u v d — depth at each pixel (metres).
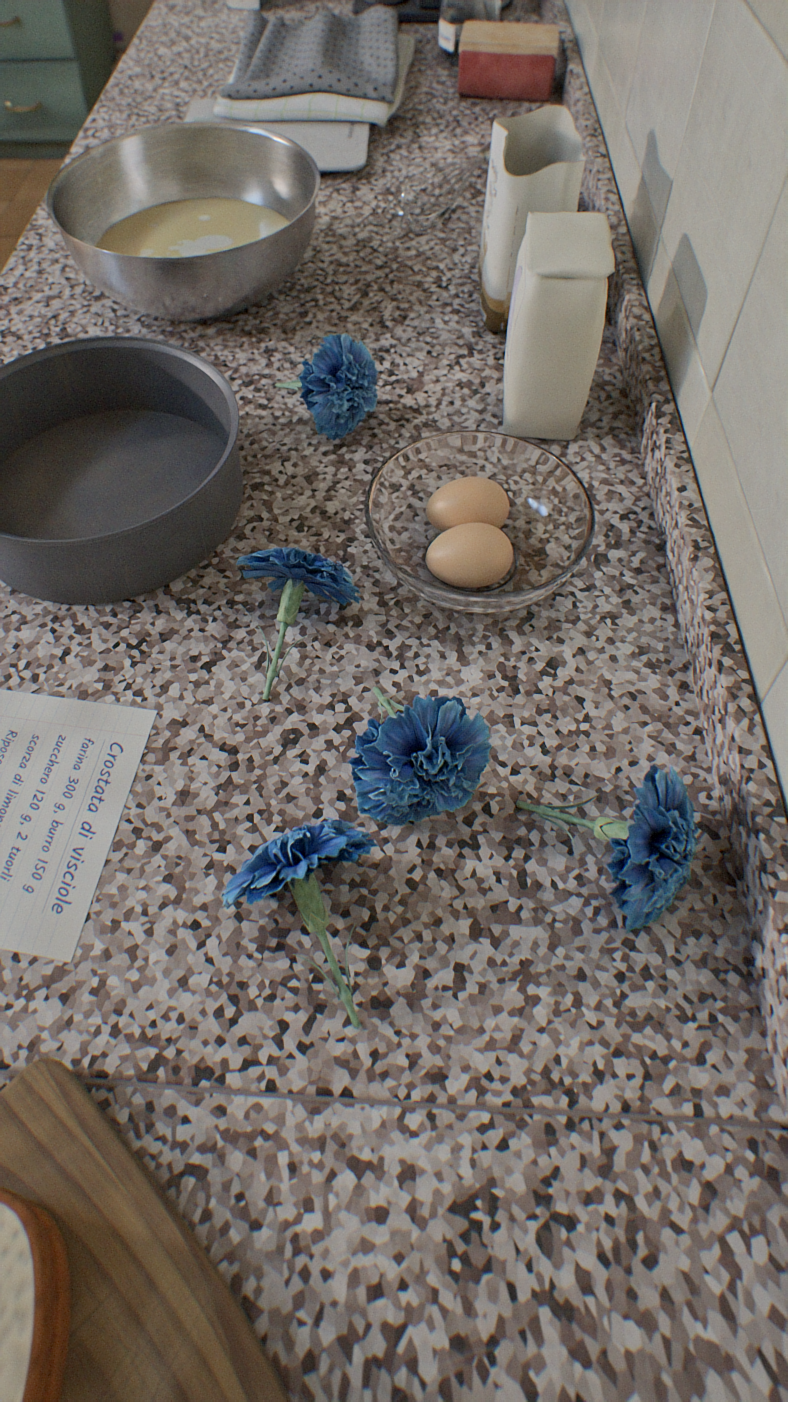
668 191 0.723
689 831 0.468
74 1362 0.361
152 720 0.567
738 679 0.520
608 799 0.525
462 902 0.489
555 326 0.640
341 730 0.559
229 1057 0.442
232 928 0.483
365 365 0.725
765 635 0.508
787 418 0.486
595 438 0.728
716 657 0.532
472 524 0.608
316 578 0.565
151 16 1.373
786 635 0.482
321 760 0.546
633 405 0.737
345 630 0.609
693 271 0.653
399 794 0.489
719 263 0.599
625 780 0.533
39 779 0.543
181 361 0.704
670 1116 0.419
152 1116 0.425
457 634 0.604
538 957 0.469
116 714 0.571
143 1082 0.436
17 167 2.935
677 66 0.704
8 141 2.879
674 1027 0.444
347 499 0.690
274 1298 0.380
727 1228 0.392
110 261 0.756
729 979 0.458
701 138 0.641
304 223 0.795
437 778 0.490
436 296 0.865
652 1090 0.426
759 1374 0.371
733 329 0.573
